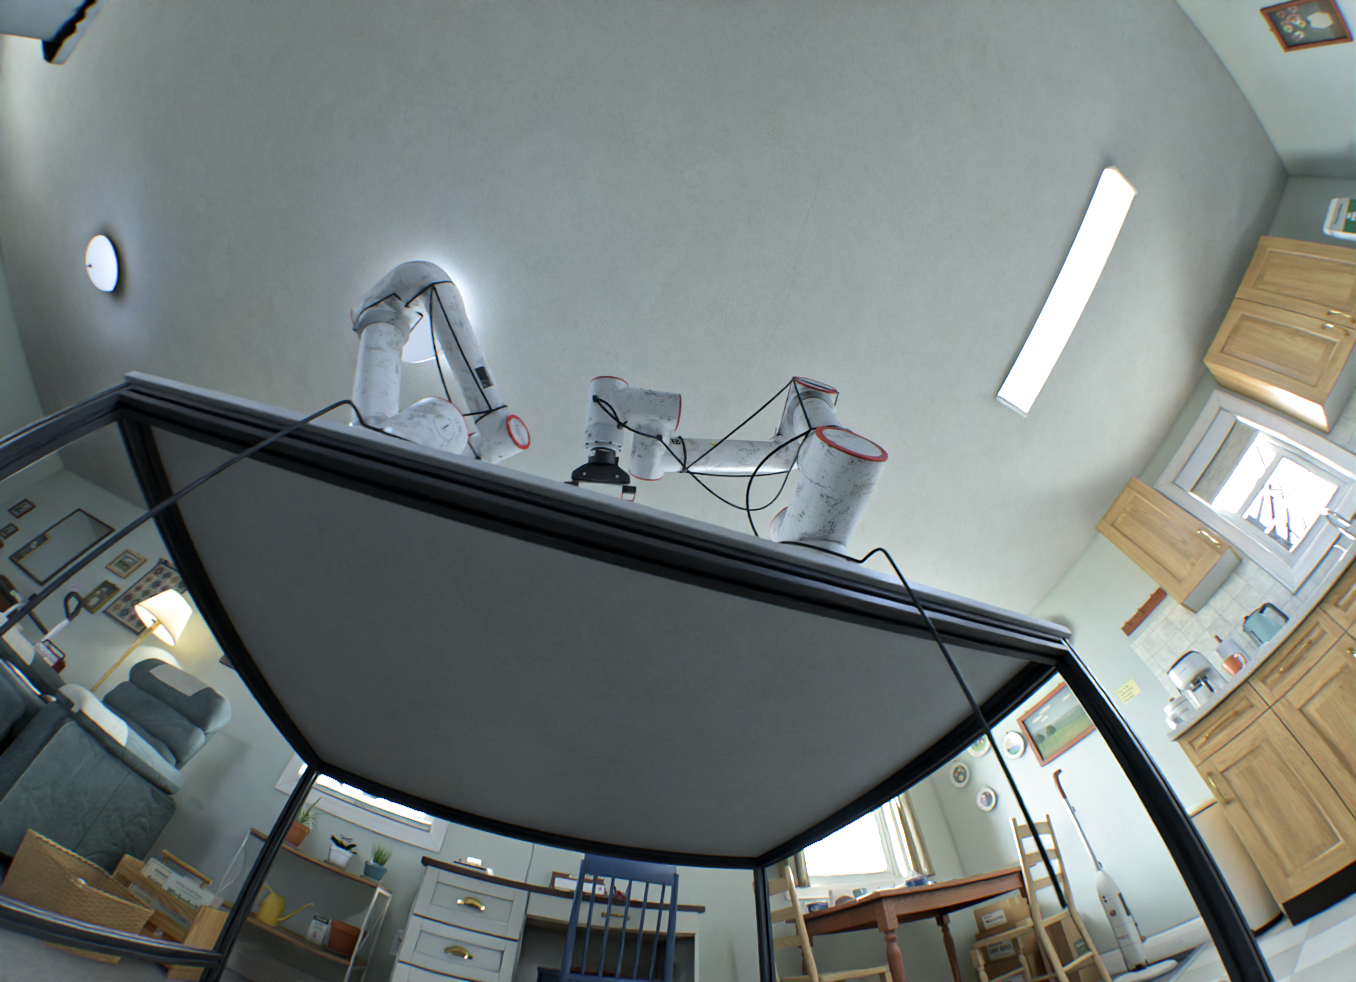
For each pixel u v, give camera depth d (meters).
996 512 1.936
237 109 0.884
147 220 1.061
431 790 0.992
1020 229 1.175
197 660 1.683
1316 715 0.434
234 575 0.537
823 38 0.892
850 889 1.788
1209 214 0.862
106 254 1.045
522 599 0.512
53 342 1.302
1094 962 0.790
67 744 0.487
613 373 1.662
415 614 0.545
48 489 1.725
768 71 0.987
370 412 0.617
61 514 1.685
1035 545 2.046
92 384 1.545
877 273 1.369
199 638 1.784
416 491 0.383
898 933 1.700
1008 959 1.280
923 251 1.297
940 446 1.756
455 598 0.520
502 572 0.488
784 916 1.358
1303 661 0.529
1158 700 1.330
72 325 1.274
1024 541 2.033
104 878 0.440
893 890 1.245
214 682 1.654
